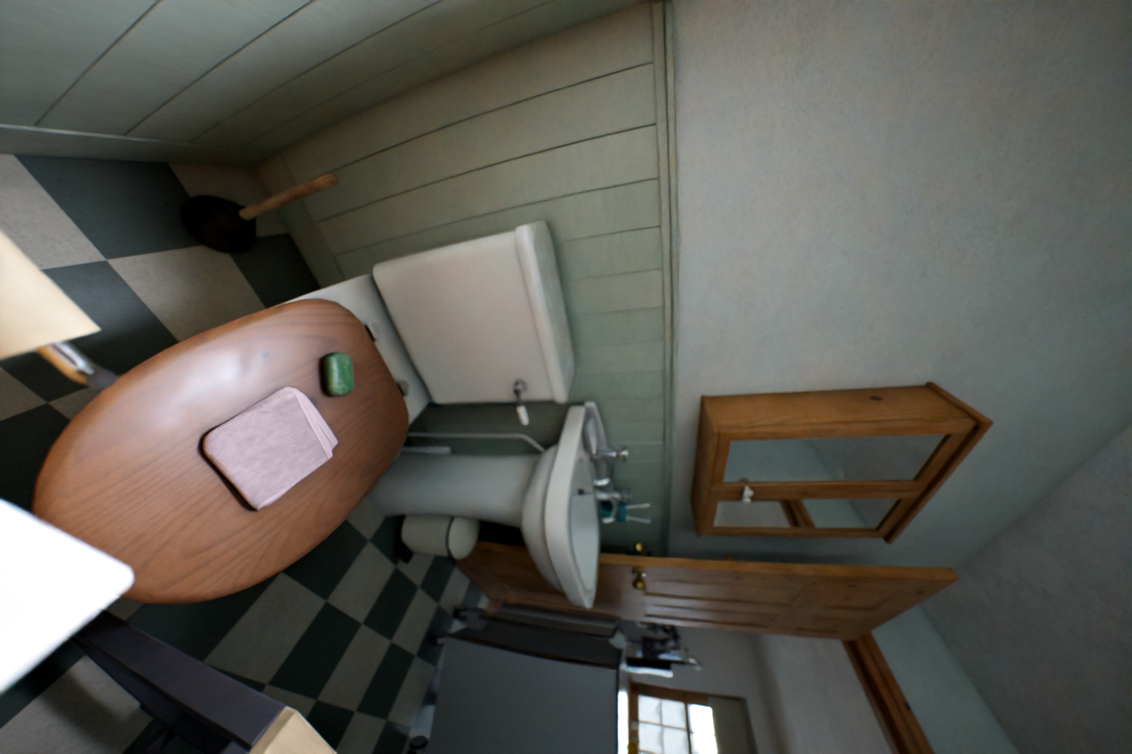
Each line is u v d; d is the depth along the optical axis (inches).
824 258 23.49
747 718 131.27
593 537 39.83
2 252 4.75
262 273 28.21
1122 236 18.23
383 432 23.07
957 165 18.41
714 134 20.56
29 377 15.36
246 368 14.38
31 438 15.29
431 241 28.76
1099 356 22.68
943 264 21.76
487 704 40.88
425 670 45.48
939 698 39.52
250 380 14.53
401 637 41.68
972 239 20.45
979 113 16.79
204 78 14.31
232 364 13.82
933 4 14.83
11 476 14.56
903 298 23.77
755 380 31.09
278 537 15.16
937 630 45.70
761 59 17.78
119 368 18.87
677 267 25.45
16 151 14.76
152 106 15.12
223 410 13.33
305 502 16.76
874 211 20.96
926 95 16.94
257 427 14.29
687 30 17.73
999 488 32.59
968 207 19.49
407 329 26.28
